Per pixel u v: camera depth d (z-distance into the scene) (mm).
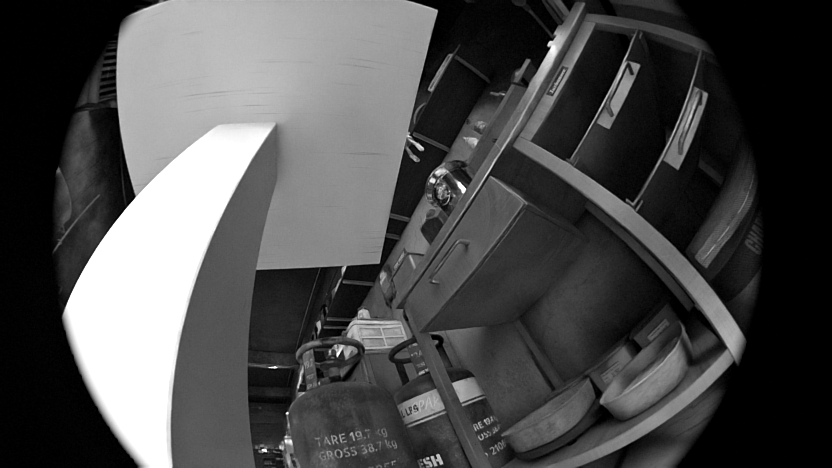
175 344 58
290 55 255
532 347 866
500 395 967
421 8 262
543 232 545
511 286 669
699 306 150
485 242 521
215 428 63
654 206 324
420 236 1823
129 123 184
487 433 535
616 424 227
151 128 215
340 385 539
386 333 1221
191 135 260
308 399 483
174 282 77
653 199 296
